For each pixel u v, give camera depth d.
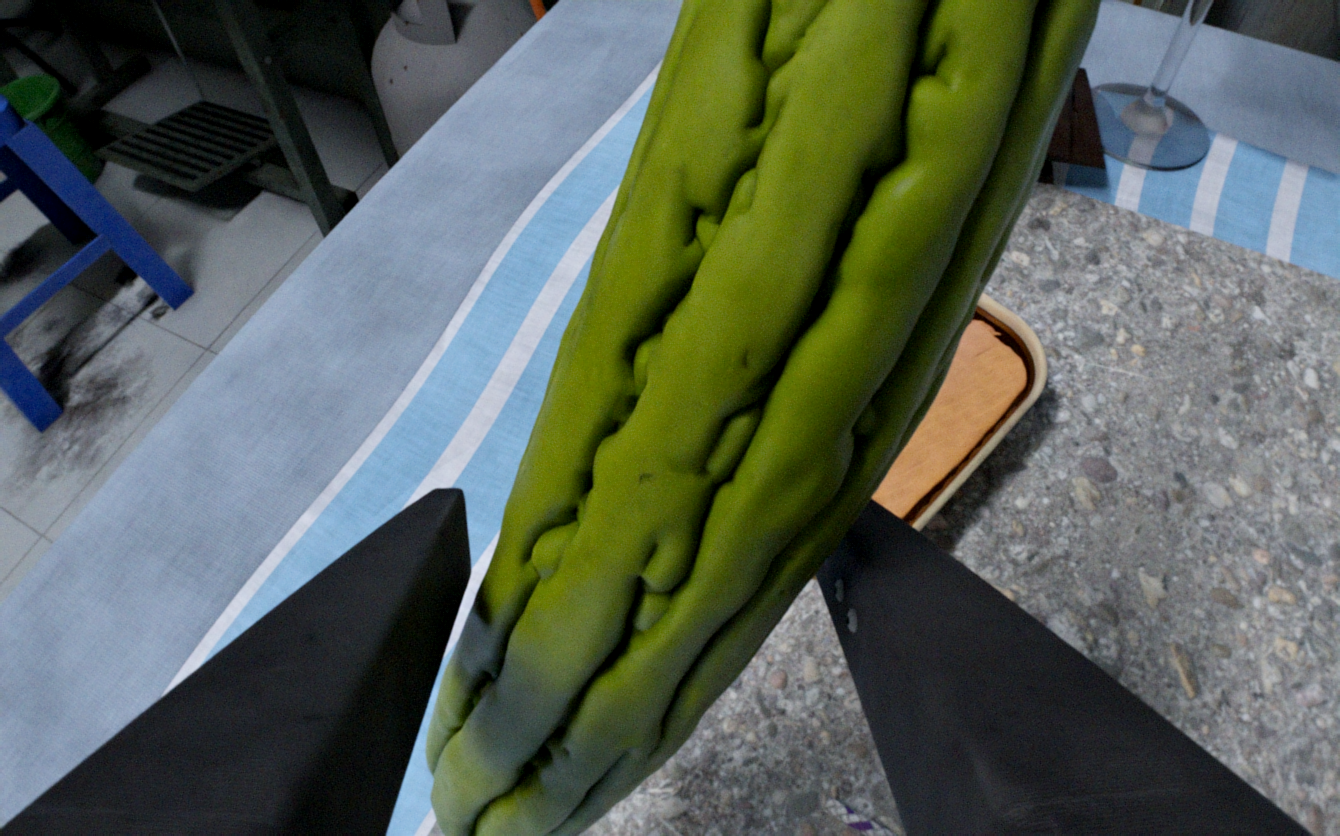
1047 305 0.283
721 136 0.062
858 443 0.075
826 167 0.059
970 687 0.066
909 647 0.074
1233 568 0.226
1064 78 0.060
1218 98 0.349
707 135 0.063
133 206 1.637
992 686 0.066
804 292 0.063
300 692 0.066
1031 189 0.070
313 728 0.062
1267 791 0.193
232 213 1.605
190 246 1.559
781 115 0.060
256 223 1.584
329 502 0.252
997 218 0.064
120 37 2.016
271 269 1.511
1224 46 0.372
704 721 0.211
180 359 1.401
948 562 0.088
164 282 1.427
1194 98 0.349
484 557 0.240
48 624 0.233
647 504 0.075
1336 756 0.196
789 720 0.211
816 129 0.058
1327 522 0.232
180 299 1.467
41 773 0.209
